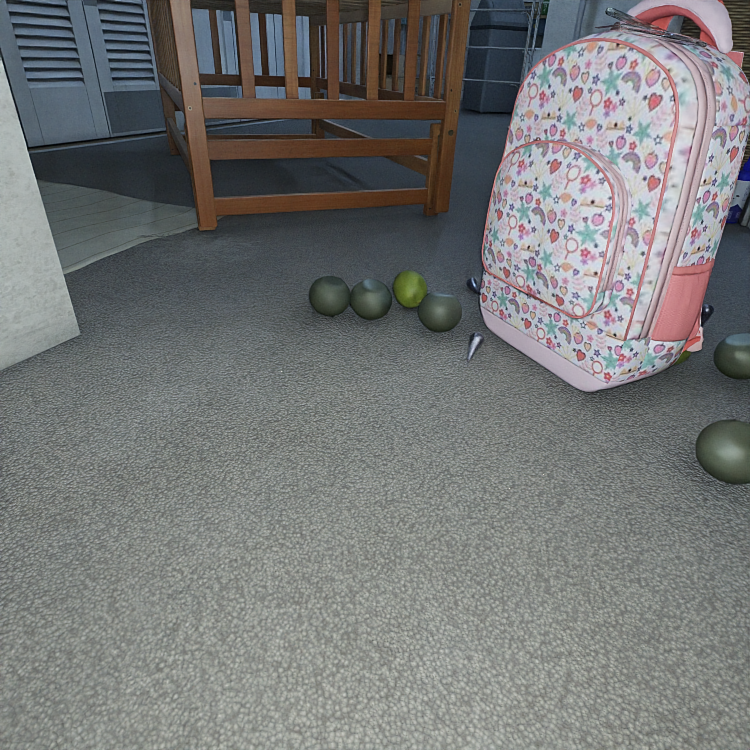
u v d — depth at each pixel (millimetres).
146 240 1196
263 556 465
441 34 1299
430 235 1327
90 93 2294
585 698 372
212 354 767
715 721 362
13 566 445
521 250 700
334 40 1134
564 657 397
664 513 530
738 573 470
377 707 361
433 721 355
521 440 623
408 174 2005
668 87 528
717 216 608
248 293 964
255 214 1428
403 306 943
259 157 1242
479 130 3365
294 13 1082
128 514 500
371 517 509
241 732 344
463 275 1091
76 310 873
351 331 849
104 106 2368
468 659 393
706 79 530
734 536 508
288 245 1212
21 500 509
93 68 2277
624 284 622
